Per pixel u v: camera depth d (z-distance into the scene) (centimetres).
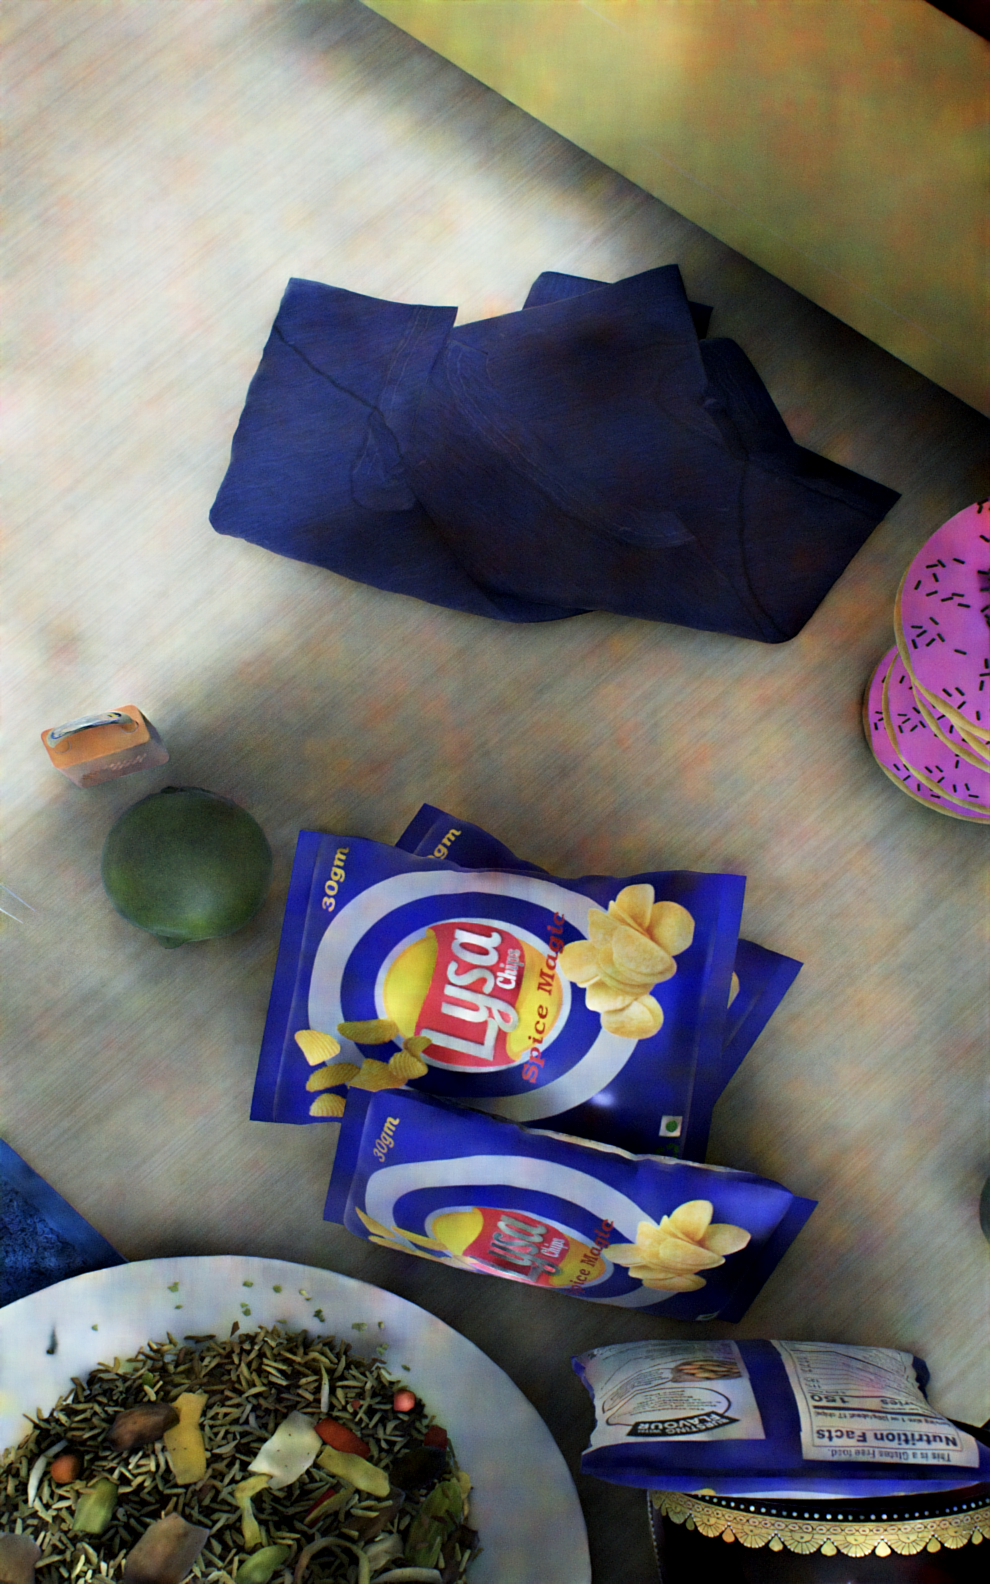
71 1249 85.2
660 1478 69.4
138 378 93.7
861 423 92.8
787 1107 86.5
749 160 84.4
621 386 90.6
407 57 96.9
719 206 86.9
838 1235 85.4
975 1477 68.8
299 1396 81.6
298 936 81.6
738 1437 70.1
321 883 81.1
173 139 96.1
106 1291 83.3
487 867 85.0
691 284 94.3
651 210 95.1
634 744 89.9
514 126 96.1
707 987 80.5
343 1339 83.3
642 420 91.0
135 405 93.4
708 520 91.5
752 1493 70.1
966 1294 84.9
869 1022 87.2
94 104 96.5
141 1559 77.2
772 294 94.2
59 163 95.9
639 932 79.4
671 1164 76.2
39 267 94.8
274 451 90.9
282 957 81.6
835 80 82.5
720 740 89.8
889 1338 84.5
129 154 96.0
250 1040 87.4
